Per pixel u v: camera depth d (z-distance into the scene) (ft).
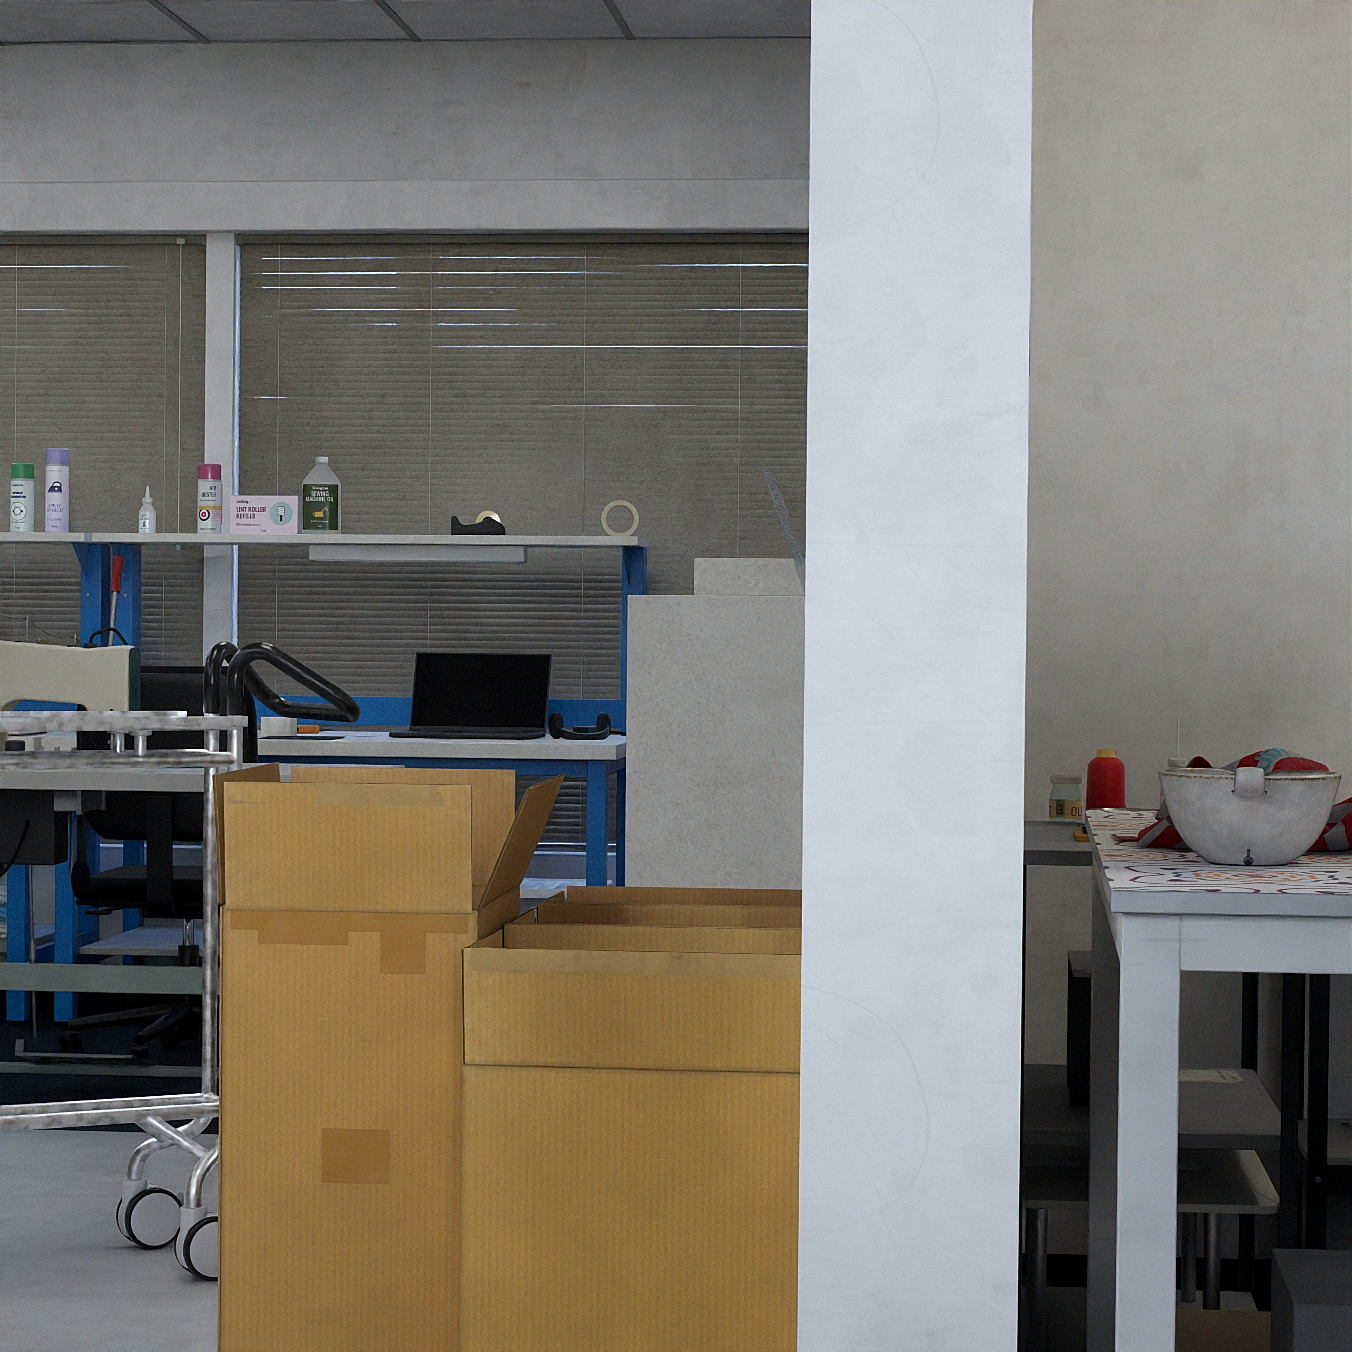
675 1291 10.853
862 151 5.704
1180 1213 17.035
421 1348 11.397
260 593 30.119
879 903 5.720
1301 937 8.973
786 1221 10.809
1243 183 16.928
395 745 27.186
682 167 29.546
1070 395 17.031
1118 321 17.002
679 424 29.724
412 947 11.377
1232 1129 13.491
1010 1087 5.702
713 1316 10.841
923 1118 5.718
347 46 29.832
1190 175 16.954
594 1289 10.883
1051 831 14.653
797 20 28.606
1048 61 17.018
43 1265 17.553
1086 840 13.947
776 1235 10.813
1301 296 16.907
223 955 11.435
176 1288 16.986
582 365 29.802
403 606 30.000
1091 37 16.994
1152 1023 9.021
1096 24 16.991
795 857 22.072
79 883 23.831
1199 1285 17.015
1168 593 16.996
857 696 5.718
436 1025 11.376
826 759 5.725
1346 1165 15.608
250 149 29.933
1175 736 17.003
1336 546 16.908
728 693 22.101
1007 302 5.683
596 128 29.618
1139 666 17.016
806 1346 5.743
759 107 29.470
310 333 30.055
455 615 29.950
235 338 30.073
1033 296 17.043
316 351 30.039
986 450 5.690
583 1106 10.881
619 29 29.121
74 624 30.312
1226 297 16.945
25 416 30.318
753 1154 10.817
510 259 29.867
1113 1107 12.896
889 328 5.704
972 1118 5.709
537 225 29.452
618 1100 10.868
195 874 25.517
